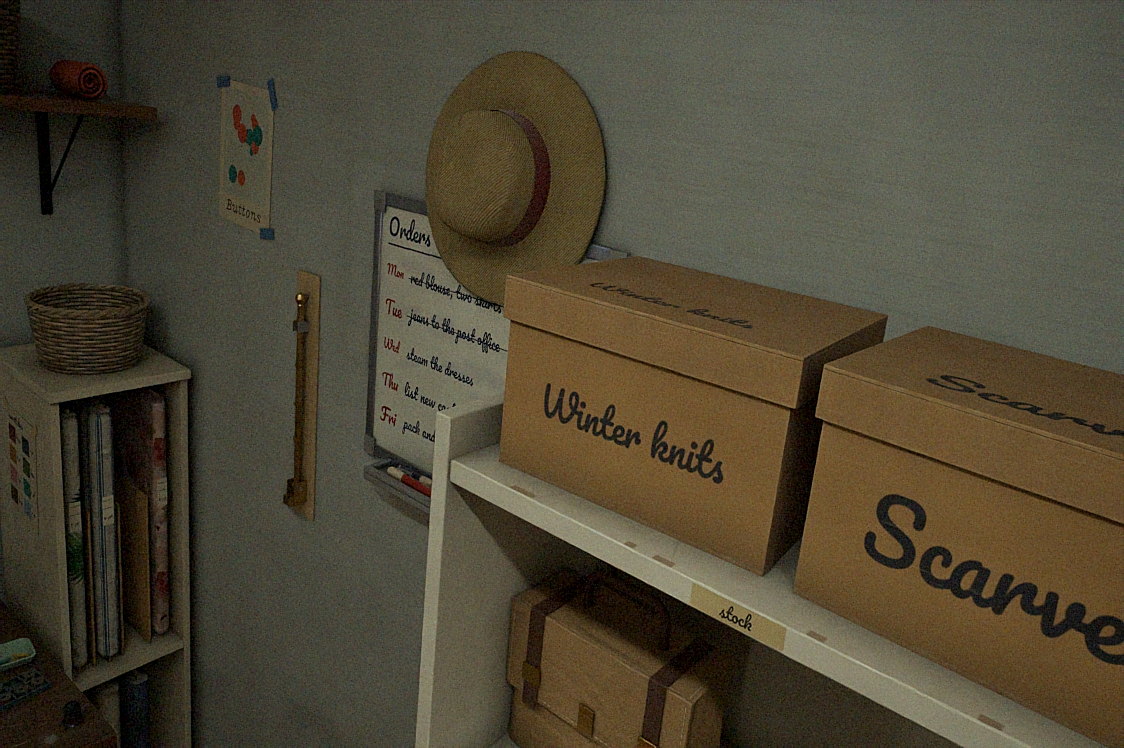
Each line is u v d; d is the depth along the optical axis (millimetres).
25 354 1911
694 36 1071
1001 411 599
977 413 593
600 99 1173
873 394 640
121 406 2046
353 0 1467
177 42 1845
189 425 2034
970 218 898
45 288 1923
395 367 1511
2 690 1744
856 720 1012
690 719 888
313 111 1577
